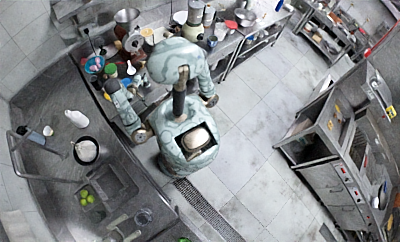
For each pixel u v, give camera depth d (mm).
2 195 393
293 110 2183
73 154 831
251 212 1611
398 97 720
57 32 836
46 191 759
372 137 1069
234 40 1398
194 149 613
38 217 558
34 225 487
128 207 819
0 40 498
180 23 1393
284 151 1767
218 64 1965
